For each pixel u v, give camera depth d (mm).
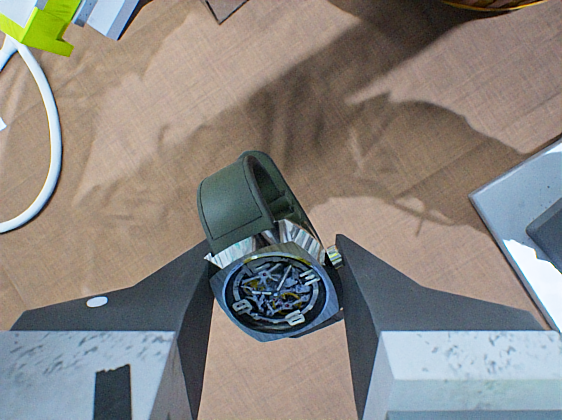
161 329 82
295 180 321
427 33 307
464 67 306
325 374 325
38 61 339
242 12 320
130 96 332
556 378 69
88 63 334
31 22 139
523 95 302
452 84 307
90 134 337
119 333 78
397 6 309
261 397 330
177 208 332
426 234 313
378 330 82
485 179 307
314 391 326
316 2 315
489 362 72
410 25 308
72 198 340
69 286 343
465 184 309
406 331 82
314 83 317
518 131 303
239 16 321
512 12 301
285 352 327
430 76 308
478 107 306
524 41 301
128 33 330
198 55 325
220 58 324
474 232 309
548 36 299
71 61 336
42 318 84
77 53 335
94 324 83
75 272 342
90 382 68
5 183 346
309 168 320
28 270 347
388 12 309
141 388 67
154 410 65
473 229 309
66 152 339
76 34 335
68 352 74
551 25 298
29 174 343
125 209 336
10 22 139
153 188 333
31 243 345
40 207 338
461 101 307
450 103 308
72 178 340
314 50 316
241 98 323
